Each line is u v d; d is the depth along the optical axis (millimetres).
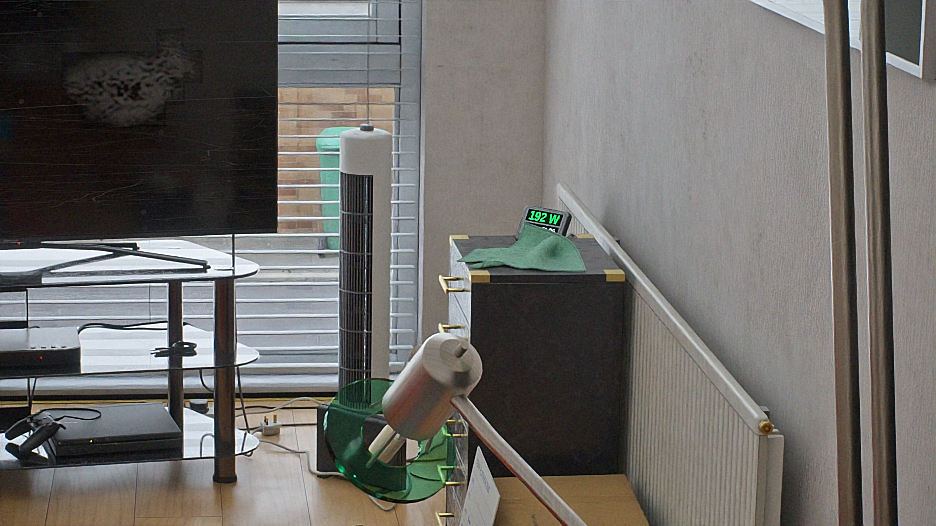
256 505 5337
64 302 6107
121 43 5374
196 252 5579
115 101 5398
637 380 4404
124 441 5420
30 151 5370
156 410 5616
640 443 4372
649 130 4733
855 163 3276
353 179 5646
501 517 4167
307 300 6187
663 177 4597
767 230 3776
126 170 5437
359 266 5690
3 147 5352
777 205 3711
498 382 4425
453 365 1475
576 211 5068
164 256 5435
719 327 4122
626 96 4977
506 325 4404
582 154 5535
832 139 1157
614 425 4469
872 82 1166
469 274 4398
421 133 6201
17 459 5355
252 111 5487
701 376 3859
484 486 4240
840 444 1175
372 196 5639
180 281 5303
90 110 5387
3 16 5292
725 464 3685
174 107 5437
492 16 6065
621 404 4561
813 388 3505
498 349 4412
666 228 4572
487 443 1455
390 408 1512
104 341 5570
